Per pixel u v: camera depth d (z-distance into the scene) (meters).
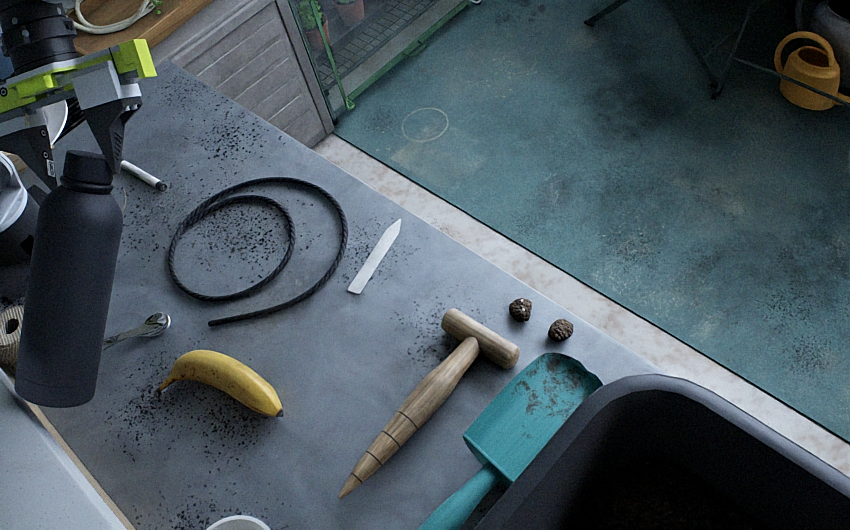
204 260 0.995
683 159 2.068
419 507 0.760
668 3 2.126
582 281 1.897
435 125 2.304
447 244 0.944
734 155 2.046
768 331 1.737
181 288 0.965
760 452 0.608
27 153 0.688
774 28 2.305
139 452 0.847
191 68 1.888
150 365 0.912
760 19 2.338
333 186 1.034
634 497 0.675
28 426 0.694
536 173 2.127
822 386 1.639
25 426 0.694
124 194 1.090
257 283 0.950
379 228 0.978
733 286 1.819
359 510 0.768
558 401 0.791
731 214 1.938
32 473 0.659
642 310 1.822
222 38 1.899
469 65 2.435
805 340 1.708
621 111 2.209
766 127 2.084
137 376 0.907
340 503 0.775
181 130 1.153
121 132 0.693
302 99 2.199
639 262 1.902
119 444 0.857
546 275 1.930
